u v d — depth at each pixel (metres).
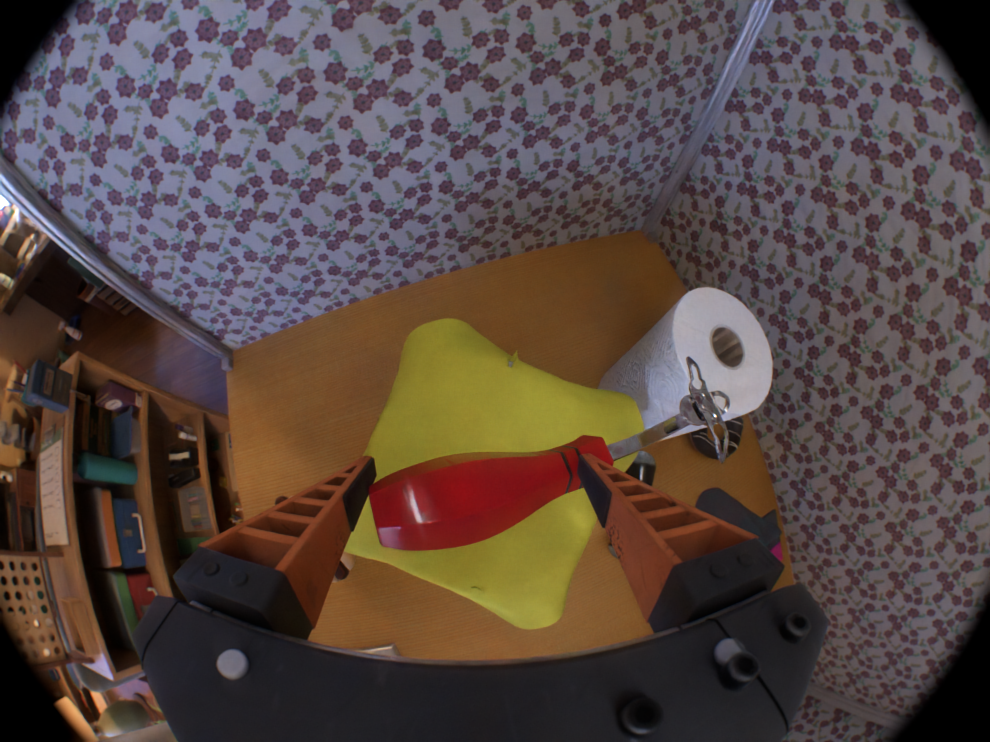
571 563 0.236
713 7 0.162
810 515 0.339
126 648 0.251
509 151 0.355
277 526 0.072
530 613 0.226
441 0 0.159
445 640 0.357
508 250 0.554
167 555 0.643
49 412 0.309
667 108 0.323
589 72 0.262
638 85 0.284
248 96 0.172
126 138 0.122
